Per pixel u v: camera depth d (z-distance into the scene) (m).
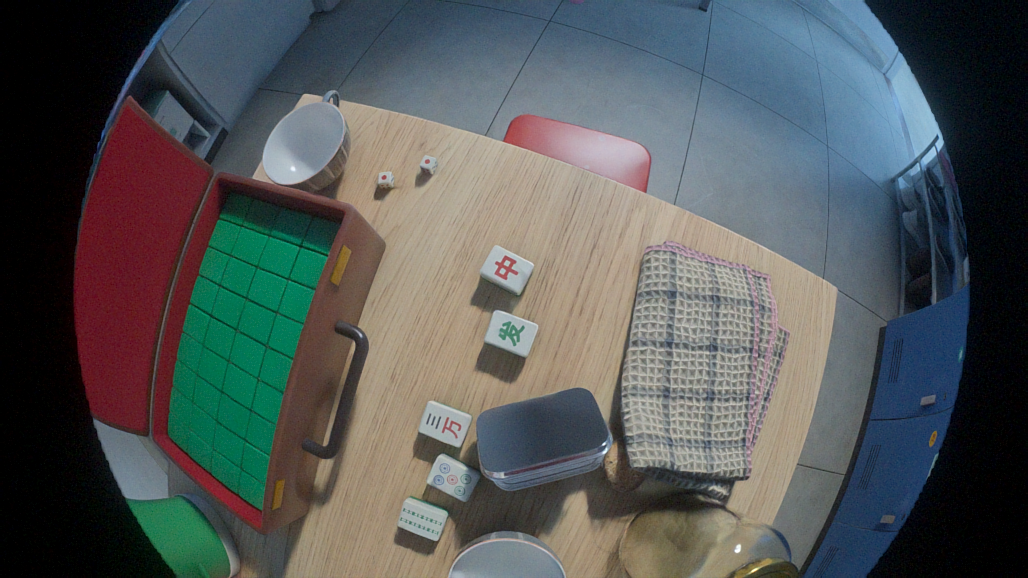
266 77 1.343
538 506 0.355
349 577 0.333
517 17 1.376
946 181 0.702
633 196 0.418
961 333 0.482
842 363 1.103
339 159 0.378
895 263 1.181
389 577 0.335
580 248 0.406
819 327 0.389
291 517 0.307
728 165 1.243
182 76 0.831
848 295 1.153
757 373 0.359
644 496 0.356
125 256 0.228
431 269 0.401
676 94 1.301
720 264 0.395
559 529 0.350
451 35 1.355
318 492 0.354
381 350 0.385
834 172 1.256
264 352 0.316
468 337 0.388
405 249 0.406
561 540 0.348
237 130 1.287
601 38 1.353
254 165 1.248
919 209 1.103
